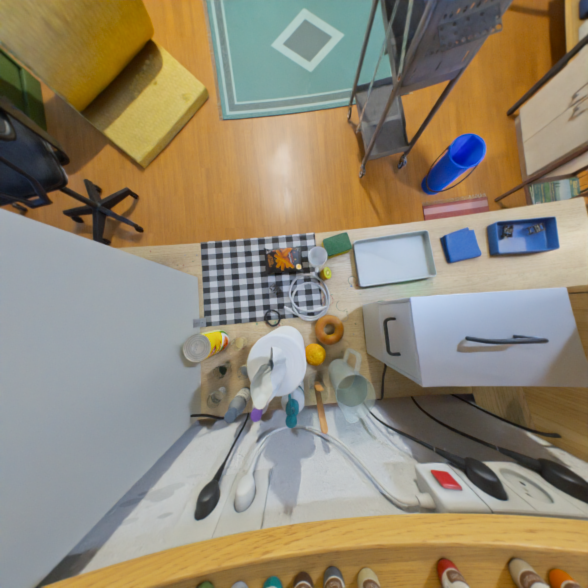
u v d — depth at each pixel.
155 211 1.440
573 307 0.311
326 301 0.499
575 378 0.270
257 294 0.507
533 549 0.177
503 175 1.467
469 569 0.182
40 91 1.513
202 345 0.397
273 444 0.393
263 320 0.500
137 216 1.435
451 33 0.794
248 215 1.440
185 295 0.451
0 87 1.352
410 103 1.530
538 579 0.172
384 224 1.432
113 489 0.276
